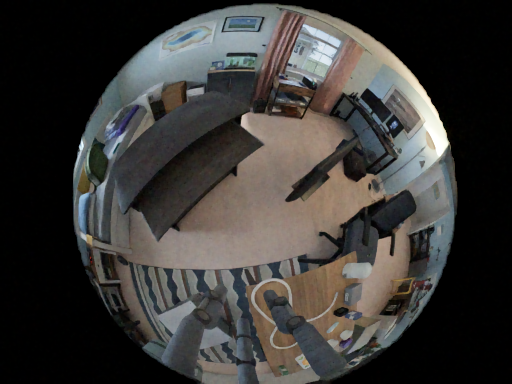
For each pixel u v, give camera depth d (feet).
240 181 4.751
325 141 6.562
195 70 3.750
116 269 2.097
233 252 3.911
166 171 2.010
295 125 6.484
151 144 1.726
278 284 1.630
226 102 2.406
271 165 5.229
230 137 2.511
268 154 5.391
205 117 2.137
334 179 5.702
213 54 3.126
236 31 1.858
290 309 0.288
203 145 2.336
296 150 5.790
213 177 2.158
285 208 4.735
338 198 5.385
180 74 3.543
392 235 2.716
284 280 1.664
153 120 4.462
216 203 4.324
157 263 3.122
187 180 2.046
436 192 3.826
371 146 6.859
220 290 0.383
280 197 4.839
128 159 1.512
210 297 0.299
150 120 4.167
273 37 2.396
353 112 7.478
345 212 5.226
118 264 2.282
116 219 2.265
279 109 6.434
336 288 1.716
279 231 4.419
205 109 2.227
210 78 3.931
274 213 4.597
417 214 7.805
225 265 3.717
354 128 7.985
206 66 3.770
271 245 4.212
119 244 2.160
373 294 4.015
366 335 1.341
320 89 5.967
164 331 1.819
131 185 1.406
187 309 2.097
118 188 1.294
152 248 3.249
